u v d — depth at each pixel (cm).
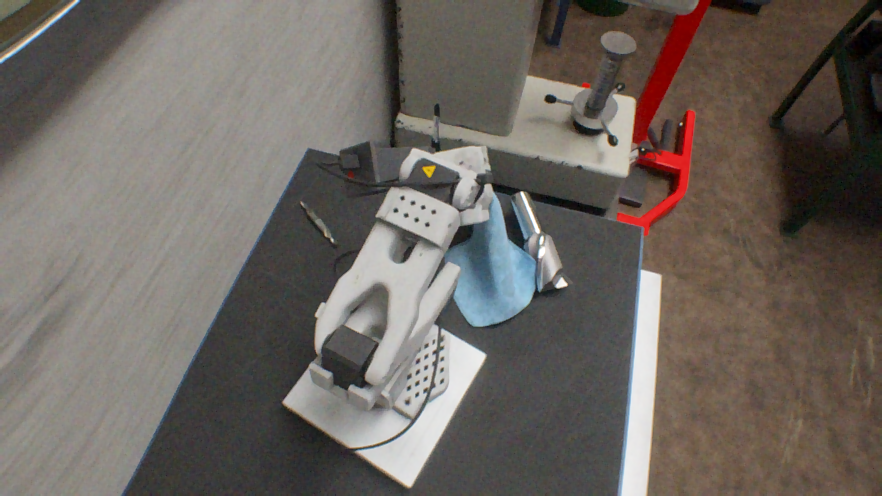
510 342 56.5
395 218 36.4
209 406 51.8
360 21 78.9
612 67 91.0
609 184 101.2
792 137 213.8
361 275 36.5
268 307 57.7
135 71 37.3
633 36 244.3
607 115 98.8
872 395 157.2
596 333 57.4
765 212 192.6
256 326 56.5
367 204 65.5
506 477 49.4
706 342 164.6
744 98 225.0
